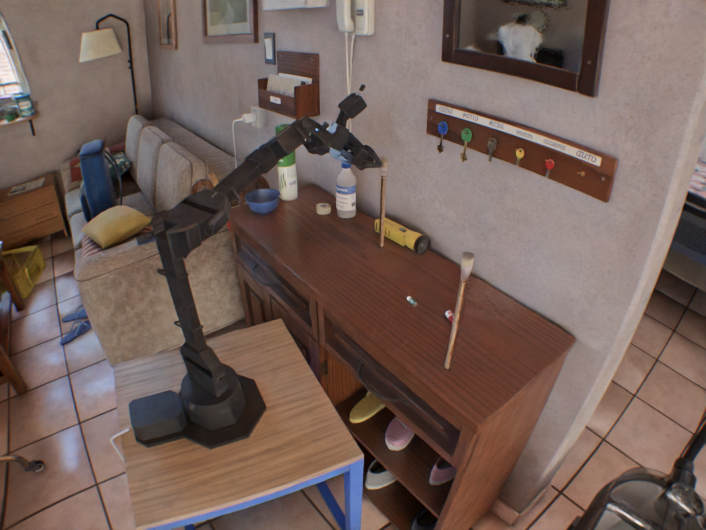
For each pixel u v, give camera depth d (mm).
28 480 1229
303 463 781
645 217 632
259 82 1402
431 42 879
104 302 1467
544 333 834
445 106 902
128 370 963
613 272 720
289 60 1345
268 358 1025
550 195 787
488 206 926
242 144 1896
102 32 2304
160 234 653
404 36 934
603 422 1524
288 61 1352
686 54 483
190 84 2264
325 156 1381
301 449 809
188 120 2479
